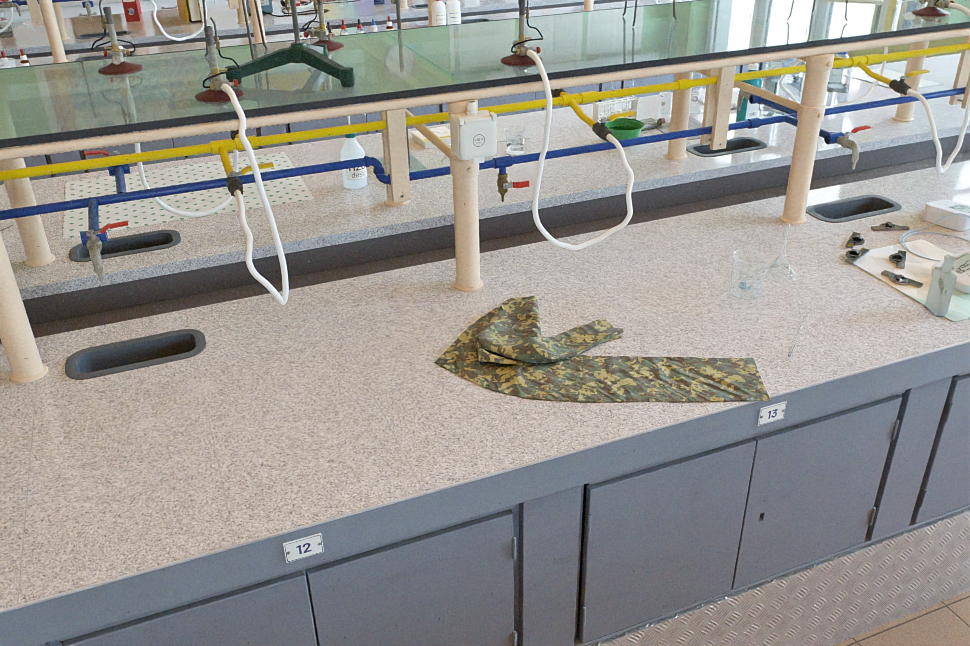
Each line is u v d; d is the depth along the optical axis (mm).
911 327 1837
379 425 1569
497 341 1771
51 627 1252
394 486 1423
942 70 3698
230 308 1965
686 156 2791
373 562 1468
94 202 1884
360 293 2017
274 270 2295
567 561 1657
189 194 2585
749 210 2405
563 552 1641
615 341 1809
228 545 1312
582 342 1799
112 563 1284
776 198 2478
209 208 2487
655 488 1659
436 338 1833
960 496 2101
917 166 2970
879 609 2201
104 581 1253
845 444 1827
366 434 1546
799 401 1665
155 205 2514
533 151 2874
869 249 2173
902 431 1885
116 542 1322
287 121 1693
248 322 1907
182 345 1875
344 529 1378
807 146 2217
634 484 1630
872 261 2107
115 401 1651
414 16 5105
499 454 1490
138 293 2184
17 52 4423
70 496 1416
